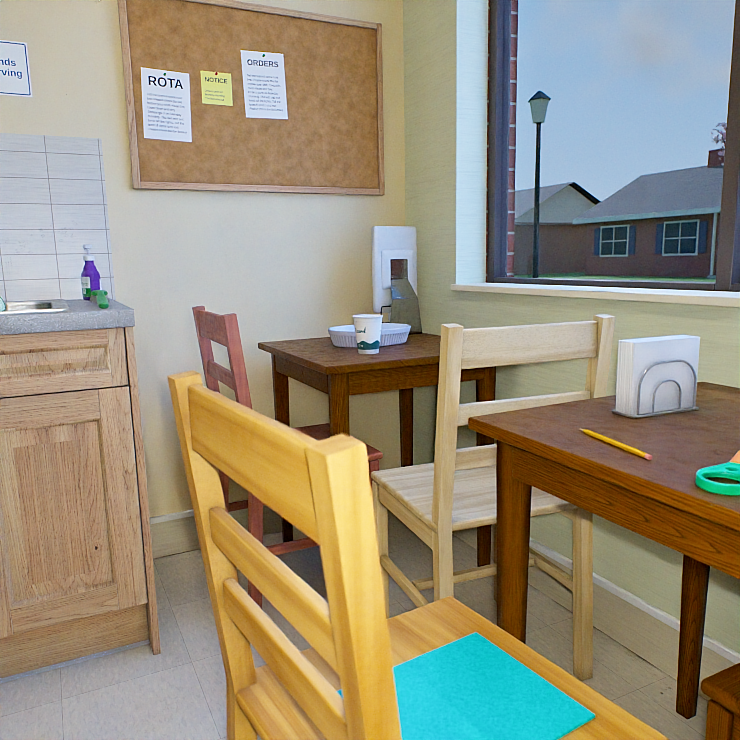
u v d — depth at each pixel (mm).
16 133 1898
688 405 1136
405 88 2415
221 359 2268
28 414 1479
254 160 2203
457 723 786
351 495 467
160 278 2137
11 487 1489
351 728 528
